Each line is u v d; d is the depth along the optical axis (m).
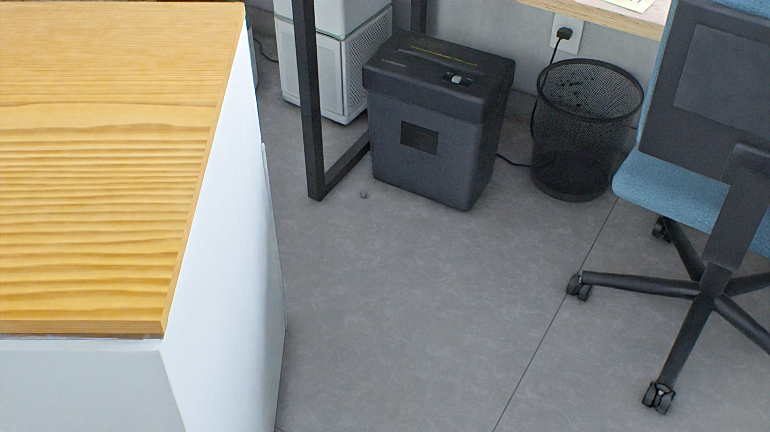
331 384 1.596
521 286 1.795
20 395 0.777
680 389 1.595
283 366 1.627
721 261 1.262
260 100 2.321
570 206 1.995
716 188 1.336
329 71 2.120
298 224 1.937
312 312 1.733
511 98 2.233
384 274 1.818
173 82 1.010
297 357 1.644
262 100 2.321
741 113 1.089
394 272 1.823
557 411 1.554
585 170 2.092
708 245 1.254
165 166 0.887
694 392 1.590
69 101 0.977
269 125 2.231
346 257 1.856
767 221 1.277
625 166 1.383
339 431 1.517
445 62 1.823
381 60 1.820
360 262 1.845
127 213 0.830
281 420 1.533
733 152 1.133
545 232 1.925
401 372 1.619
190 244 0.841
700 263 1.700
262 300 1.360
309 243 1.889
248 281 1.214
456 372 1.620
